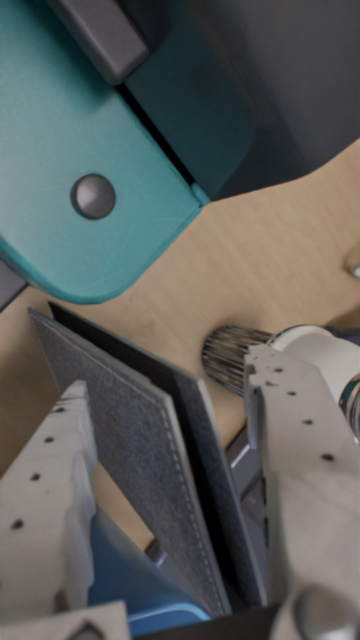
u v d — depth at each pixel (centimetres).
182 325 22.4
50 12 10.3
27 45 10.2
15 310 18.5
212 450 8.6
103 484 21.6
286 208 24.4
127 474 12.5
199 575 9.6
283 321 25.4
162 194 12.2
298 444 7.9
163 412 7.7
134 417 9.5
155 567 14.2
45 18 10.2
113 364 9.6
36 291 18.8
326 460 7.5
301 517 5.4
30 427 19.5
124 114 11.4
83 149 11.1
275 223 24.2
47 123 10.6
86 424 9.7
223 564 10.7
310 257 25.7
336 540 5.1
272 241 24.2
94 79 11.0
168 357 22.3
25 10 10.0
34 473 7.9
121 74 9.5
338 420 8.4
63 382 17.1
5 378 18.7
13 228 10.6
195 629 5.1
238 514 8.6
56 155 10.8
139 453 10.2
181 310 22.2
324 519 5.4
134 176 11.8
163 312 21.8
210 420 8.0
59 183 10.9
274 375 10.1
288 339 17.7
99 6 9.1
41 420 19.7
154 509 11.1
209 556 8.4
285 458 7.6
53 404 19.9
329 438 8.0
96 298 11.8
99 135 11.2
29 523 6.9
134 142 11.7
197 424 8.7
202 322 22.9
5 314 18.4
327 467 7.3
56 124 10.7
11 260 11.0
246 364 10.7
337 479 5.9
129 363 11.3
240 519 8.7
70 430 9.0
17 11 10.0
